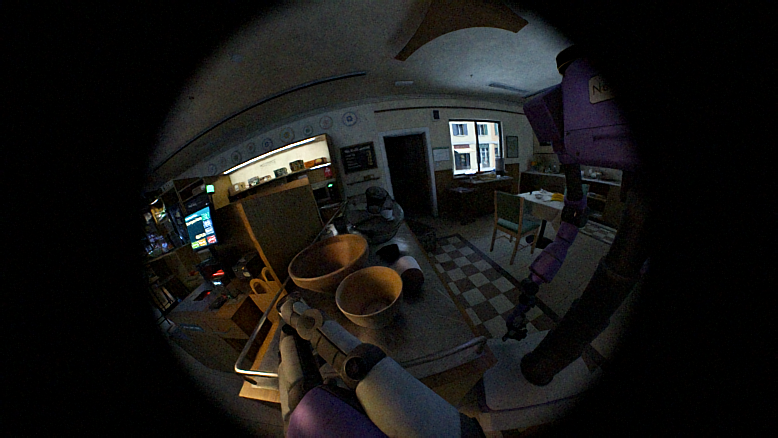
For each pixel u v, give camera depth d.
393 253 0.629
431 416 0.051
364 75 1.670
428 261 0.553
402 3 0.635
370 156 2.969
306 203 0.811
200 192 1.858
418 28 0.883
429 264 0.533
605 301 0.224
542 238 1.863
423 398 0.063
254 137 2.344
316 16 0.620
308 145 2.661
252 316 0.591
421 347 0.268
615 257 0.210
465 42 1.112
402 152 5.207
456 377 0.199
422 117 2.828
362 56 1.291
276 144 2.517
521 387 0.449
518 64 1.364
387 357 0.092
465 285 1.571
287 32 0.673
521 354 0.601
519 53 1.127
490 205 3.190
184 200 1.792
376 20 0.797
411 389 0.068
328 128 2.625
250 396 0.159
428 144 3.054
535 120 0.398
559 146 0.396
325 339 0.098
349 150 2.853
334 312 0.388
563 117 0.295
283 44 0.781
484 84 2.143
